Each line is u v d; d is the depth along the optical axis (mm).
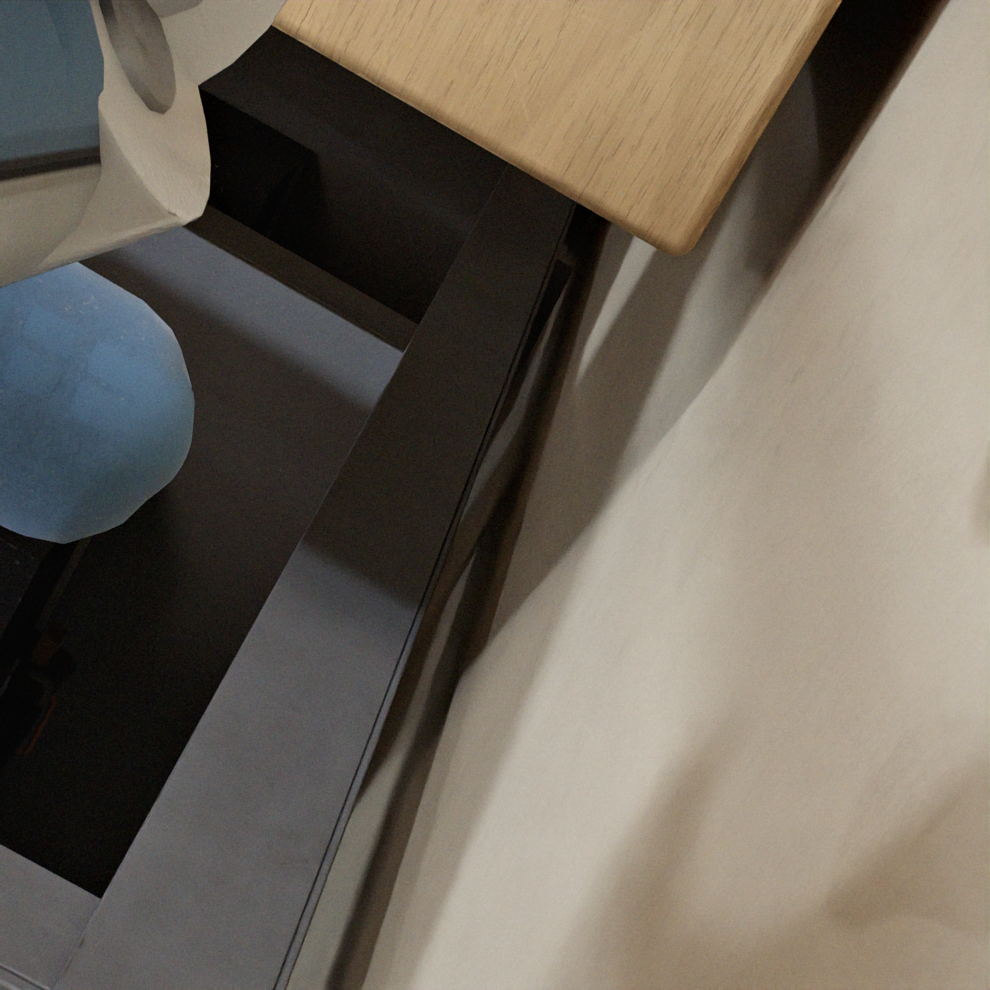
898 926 165
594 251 994
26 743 778
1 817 790
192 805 420
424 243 1087
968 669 181
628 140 382
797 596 254
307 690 481
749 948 198
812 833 199
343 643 509
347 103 1067
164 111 96
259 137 1040
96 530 161
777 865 204
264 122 1075
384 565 557
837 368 303
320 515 562
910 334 270
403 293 1098
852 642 220
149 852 400
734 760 241
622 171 385
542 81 381
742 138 380
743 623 274
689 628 306
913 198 316
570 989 258
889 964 163
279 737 458
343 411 718
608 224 1001
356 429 720
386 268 1094
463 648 600
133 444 157
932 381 246
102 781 780
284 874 416
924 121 341
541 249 891
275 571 742
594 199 387
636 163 384
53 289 154
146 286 711
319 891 418
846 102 440
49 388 152
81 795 783
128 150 90
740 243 485
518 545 605
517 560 586
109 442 155
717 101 378
